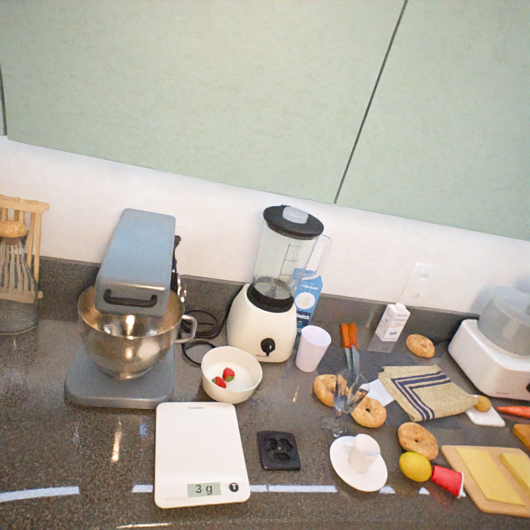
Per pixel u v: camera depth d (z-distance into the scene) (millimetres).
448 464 948
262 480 796
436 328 1425
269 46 618
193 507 720
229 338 1091
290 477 816
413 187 771
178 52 604
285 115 670
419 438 975
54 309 1073
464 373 1282
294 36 616
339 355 1200
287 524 743
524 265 1369
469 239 1283
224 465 779
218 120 658
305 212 1046
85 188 1028
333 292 1307
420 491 866
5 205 968
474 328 1292
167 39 594
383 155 730
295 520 745
